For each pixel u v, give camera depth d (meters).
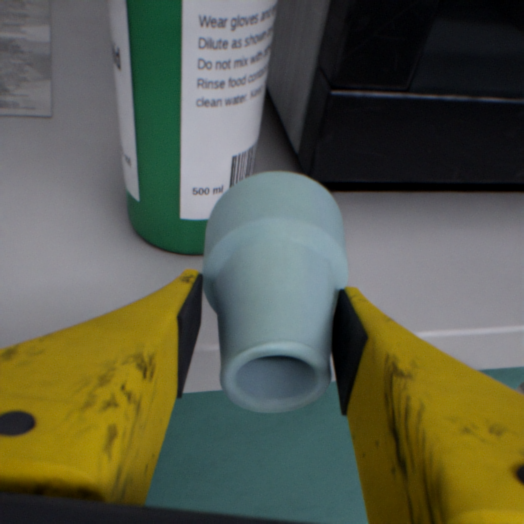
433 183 0.331
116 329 0.080
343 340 0.109
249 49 0.189
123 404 0.061
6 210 0.265
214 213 0.121
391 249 0.289
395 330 0.094
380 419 0.078
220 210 0.118
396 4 0.220
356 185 0.318
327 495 0.481
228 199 0.117
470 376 0.077
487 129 0.279
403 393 0.071
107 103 0.332
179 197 0.232
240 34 0.182
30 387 0.060
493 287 0.282
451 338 0.263
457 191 0.330
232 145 0.217
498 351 0.282
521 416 0.066
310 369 0.116
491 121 0.276
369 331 0.093
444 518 0.052
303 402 0.117
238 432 0.344
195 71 0.188
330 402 0.332
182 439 0.338
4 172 0.281
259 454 0.379
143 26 0.180
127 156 0.230
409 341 0.089
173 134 0.208
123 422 0.059
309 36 0.262
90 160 0.297
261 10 0.181
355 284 0.269
